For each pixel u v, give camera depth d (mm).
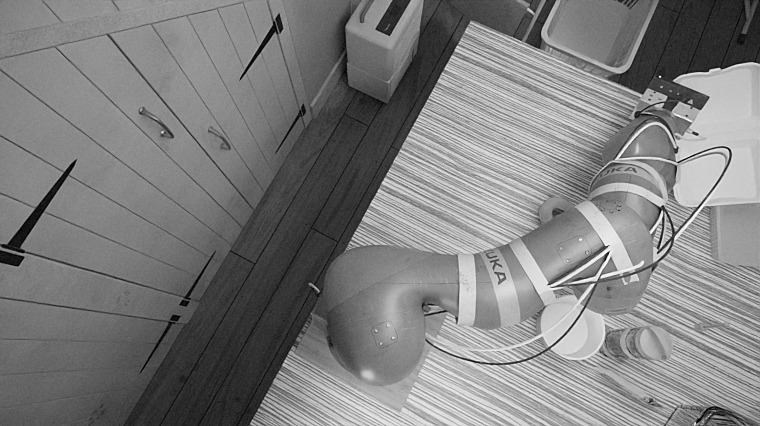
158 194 1417
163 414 1990
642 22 2193
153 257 1562
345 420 1191
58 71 910
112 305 1460
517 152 1374
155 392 2013
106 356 1579
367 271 840
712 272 1282
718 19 2470
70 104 972
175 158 1412
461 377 1216
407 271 837
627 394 1204
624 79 2383
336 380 1215
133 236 1399
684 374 1216
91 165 1107
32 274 1089
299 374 1220
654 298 1265
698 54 2418
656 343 1028
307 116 2262
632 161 996
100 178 1155
